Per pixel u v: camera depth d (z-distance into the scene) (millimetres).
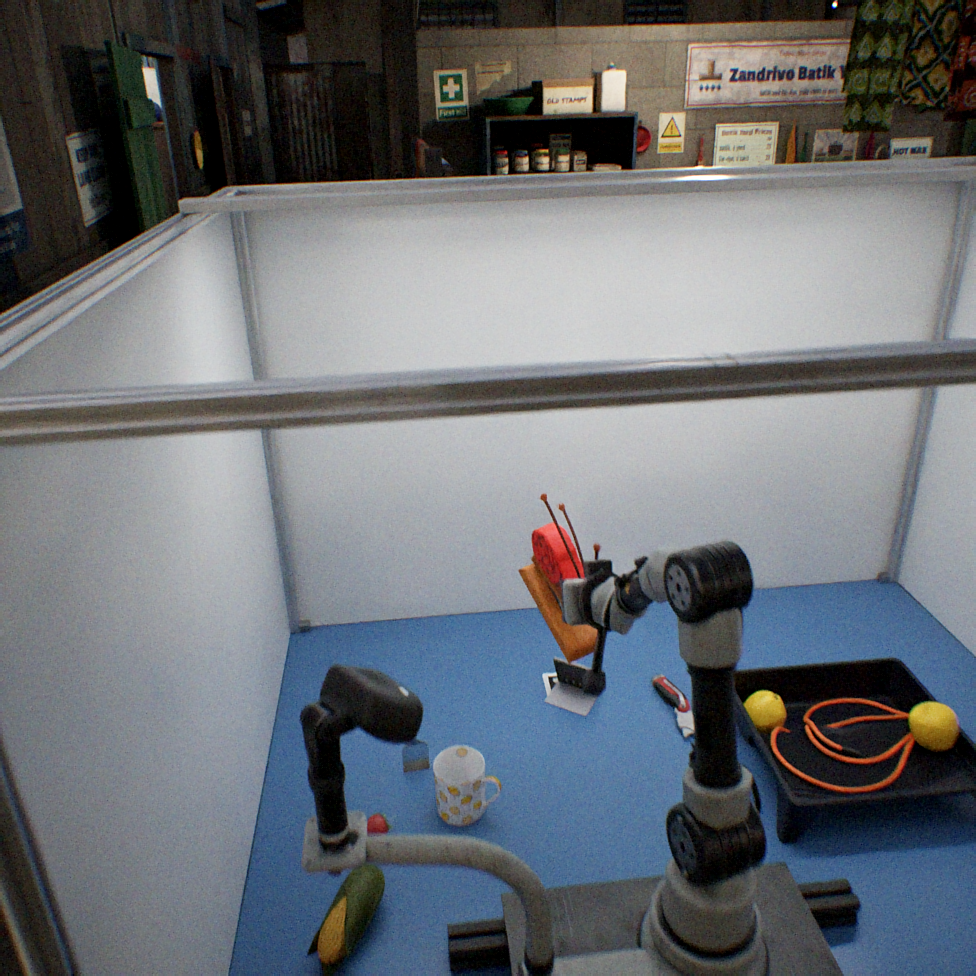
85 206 3165
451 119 5101
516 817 1314
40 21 2868
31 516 619
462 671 1649
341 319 1542
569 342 1605
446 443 1663
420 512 1719
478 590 1810
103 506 762
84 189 3168
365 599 1789
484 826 1300
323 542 1724
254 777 1328
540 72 5060
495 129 5138
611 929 1080
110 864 724
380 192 1116
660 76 5154
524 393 448
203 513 1118
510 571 1799
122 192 3654
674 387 455
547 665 1658
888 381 463
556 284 1557
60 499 671
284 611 1720
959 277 1614
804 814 1231
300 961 1106
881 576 1887
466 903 1177
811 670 1513
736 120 5316
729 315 1617
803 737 1398
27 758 588
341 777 756
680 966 860
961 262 1602
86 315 752
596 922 1089
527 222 1506
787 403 1706
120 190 3628
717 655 767
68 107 3070
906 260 1609
